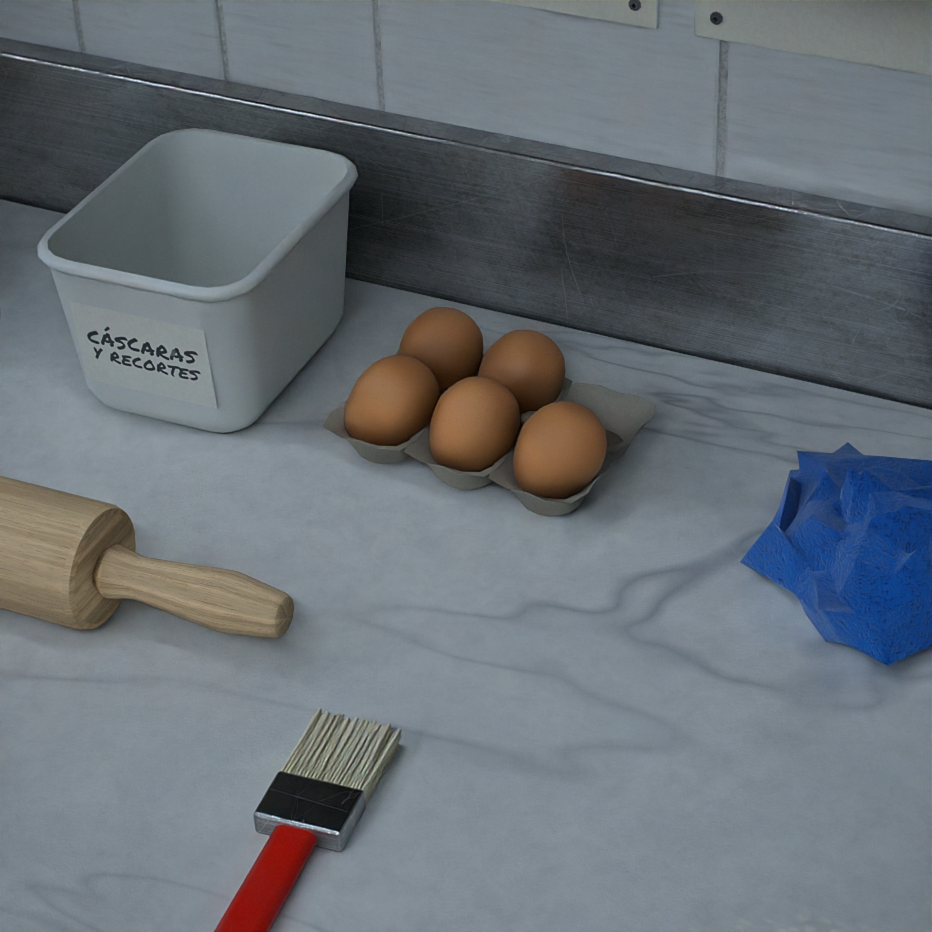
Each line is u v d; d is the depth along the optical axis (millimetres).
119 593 1022
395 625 1039
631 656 1016
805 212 1137
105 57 1310
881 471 1039
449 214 1238
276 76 1269
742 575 1060
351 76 1246
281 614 995
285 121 1253
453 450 1098
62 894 910
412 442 1119
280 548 1089
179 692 1007
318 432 1168
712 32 1127
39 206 1376
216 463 1148
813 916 886
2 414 1191
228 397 1143
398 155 1231
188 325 1114
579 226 1204
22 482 1046
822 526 1027
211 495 1126
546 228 1214
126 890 911
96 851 929
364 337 1240
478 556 1079
